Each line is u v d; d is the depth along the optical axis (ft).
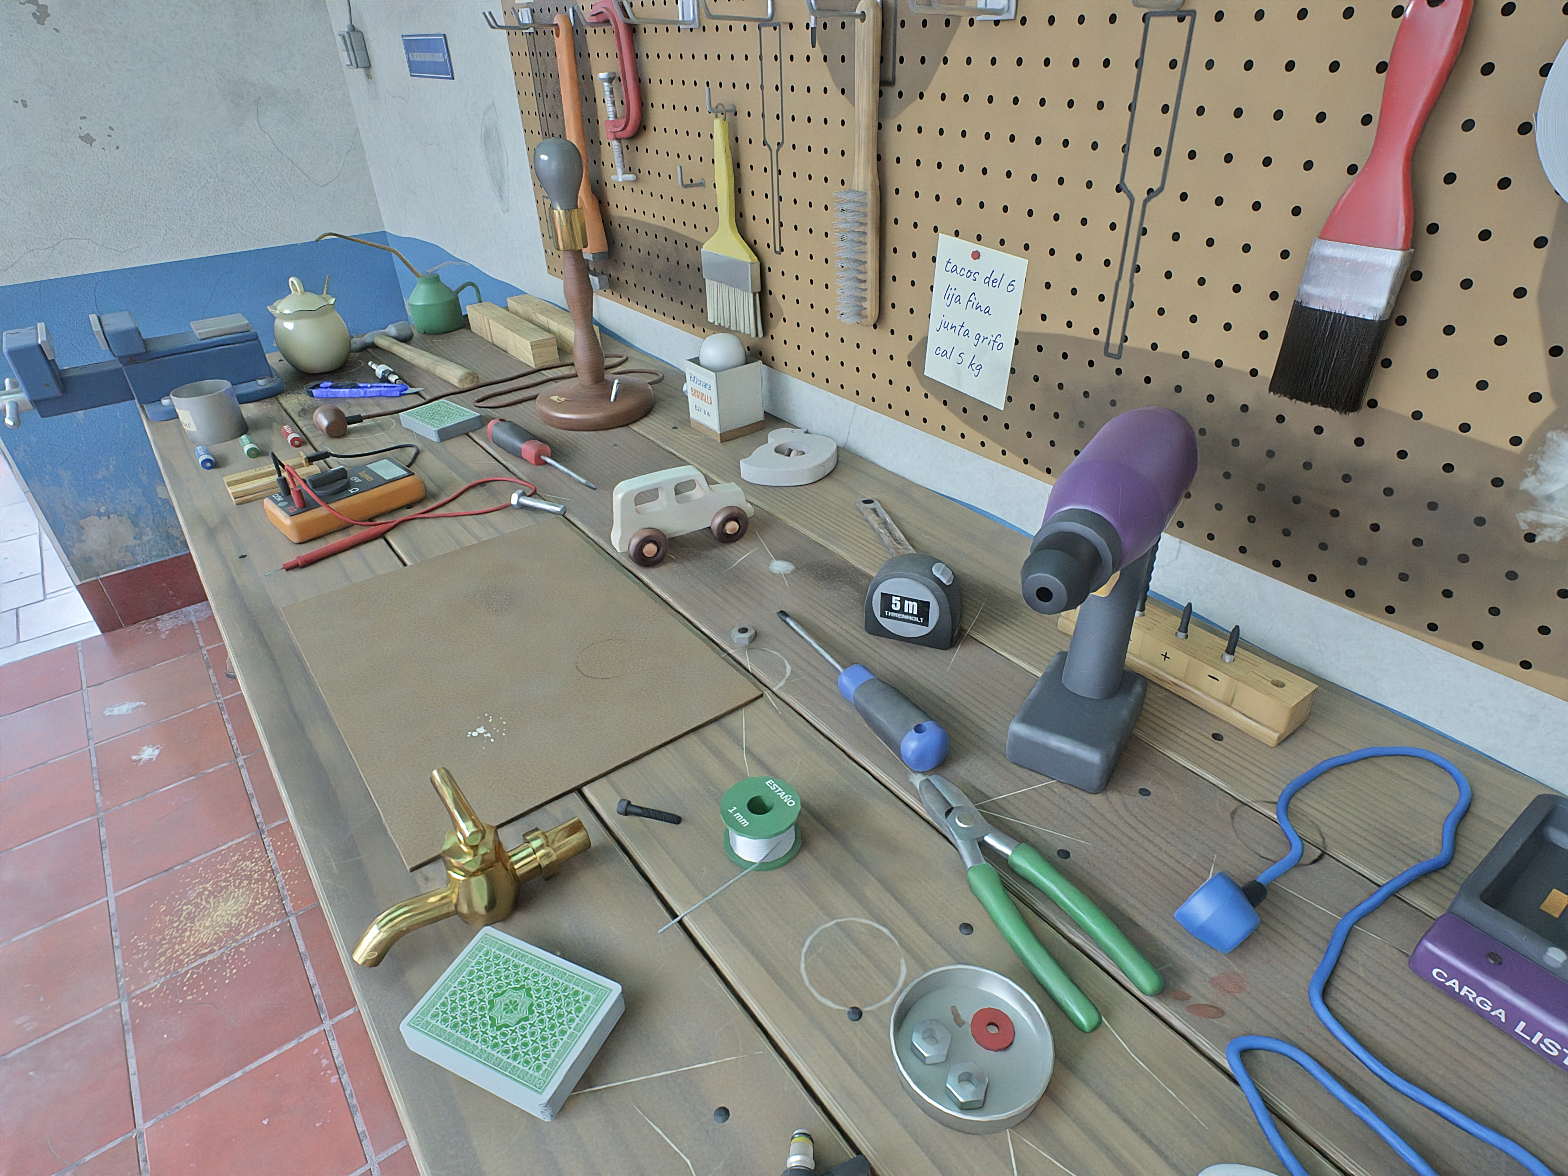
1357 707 2.054
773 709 2.112
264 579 2.687
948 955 1.548
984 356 2.568
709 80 3.149
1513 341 1.574
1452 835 1.708
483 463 3.358
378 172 7.090
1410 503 1.801
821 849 1.753
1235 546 2.145
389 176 6.890
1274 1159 1.259
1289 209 1.790
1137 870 1.684
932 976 1.463
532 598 2.527
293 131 6.856
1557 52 1.401
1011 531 2.796
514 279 5.538
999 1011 1.432
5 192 6.041
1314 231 1.768
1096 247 2.164
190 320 6.967
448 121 5.499
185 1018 4.539
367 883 1.715
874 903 1.643
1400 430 1.769
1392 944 1.536
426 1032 1.400
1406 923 1.570
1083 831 1.768
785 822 1.683
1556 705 1.787
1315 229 1.765
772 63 2.857
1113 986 1.489
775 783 1.769
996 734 2.012
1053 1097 1.340
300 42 6.654
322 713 2.149
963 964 1.532
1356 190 1.616
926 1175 1.256
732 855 1.732
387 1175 3.886
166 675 6.992
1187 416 2.127
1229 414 2.041
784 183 3.017
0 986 4.726
